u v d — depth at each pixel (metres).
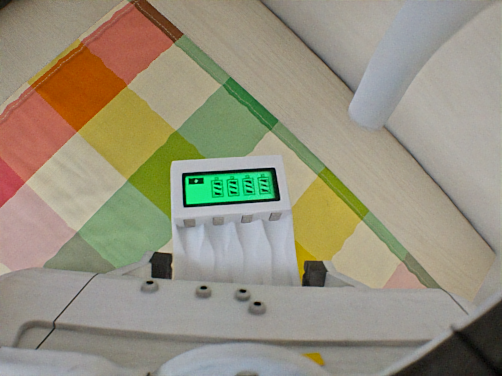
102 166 0.237
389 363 0.103
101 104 0.241
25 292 0.121
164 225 0.243
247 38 0.275
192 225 0.197
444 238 0.300
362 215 0.281
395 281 0.282
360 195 0.283
